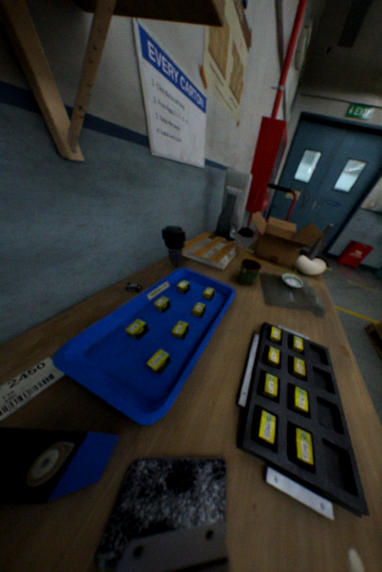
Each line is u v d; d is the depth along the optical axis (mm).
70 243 316
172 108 416
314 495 197
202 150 604
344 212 2963
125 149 350
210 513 172
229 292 484
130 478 179
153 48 324
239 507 184
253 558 161
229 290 486
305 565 164
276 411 253
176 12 189
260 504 189
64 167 269
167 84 379
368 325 1601
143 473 185
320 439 236
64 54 226
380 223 2760
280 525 180
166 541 99
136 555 90
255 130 1112
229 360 326
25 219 248
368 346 1441
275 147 1215
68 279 337
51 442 135
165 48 346
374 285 2690
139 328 305
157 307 370
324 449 241
